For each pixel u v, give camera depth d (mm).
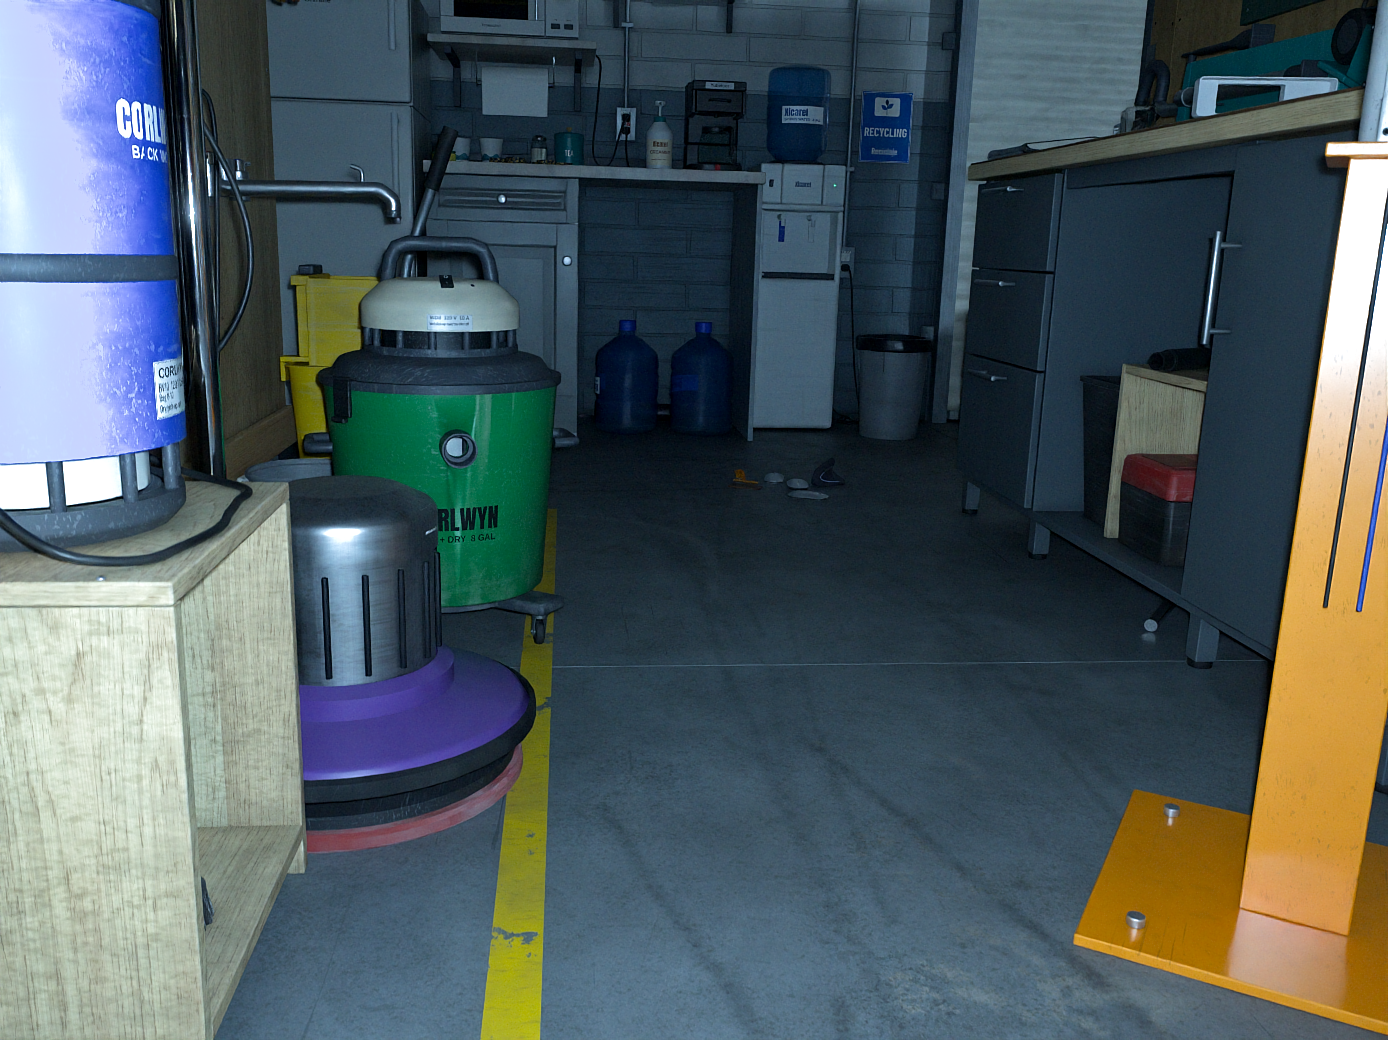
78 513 891
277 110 3712
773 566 2512
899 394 4217
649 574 2423
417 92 3924
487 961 1103
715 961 1114
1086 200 2468
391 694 1359
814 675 1873
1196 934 1159
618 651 1957
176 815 858
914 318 4705
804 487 3305
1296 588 1127
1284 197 1670
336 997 1045
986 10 4416
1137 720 1728
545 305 3977
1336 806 1146
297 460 2369
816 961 1118
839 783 1495
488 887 1230
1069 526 2472
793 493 3202
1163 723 1720
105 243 870
